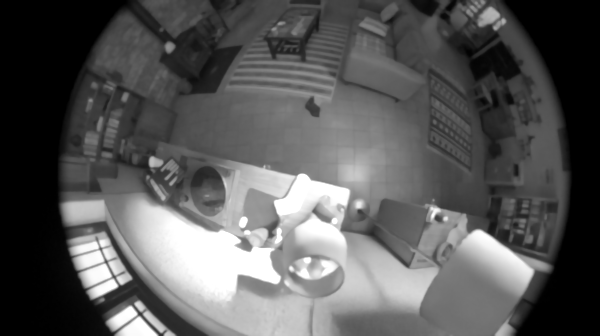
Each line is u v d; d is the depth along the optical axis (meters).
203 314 0.202
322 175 1.569
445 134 1.586
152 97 1.102
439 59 1.653
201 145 1.585
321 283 0.431
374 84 1.353
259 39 1.648
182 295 0.219
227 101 1.606
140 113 0.867
